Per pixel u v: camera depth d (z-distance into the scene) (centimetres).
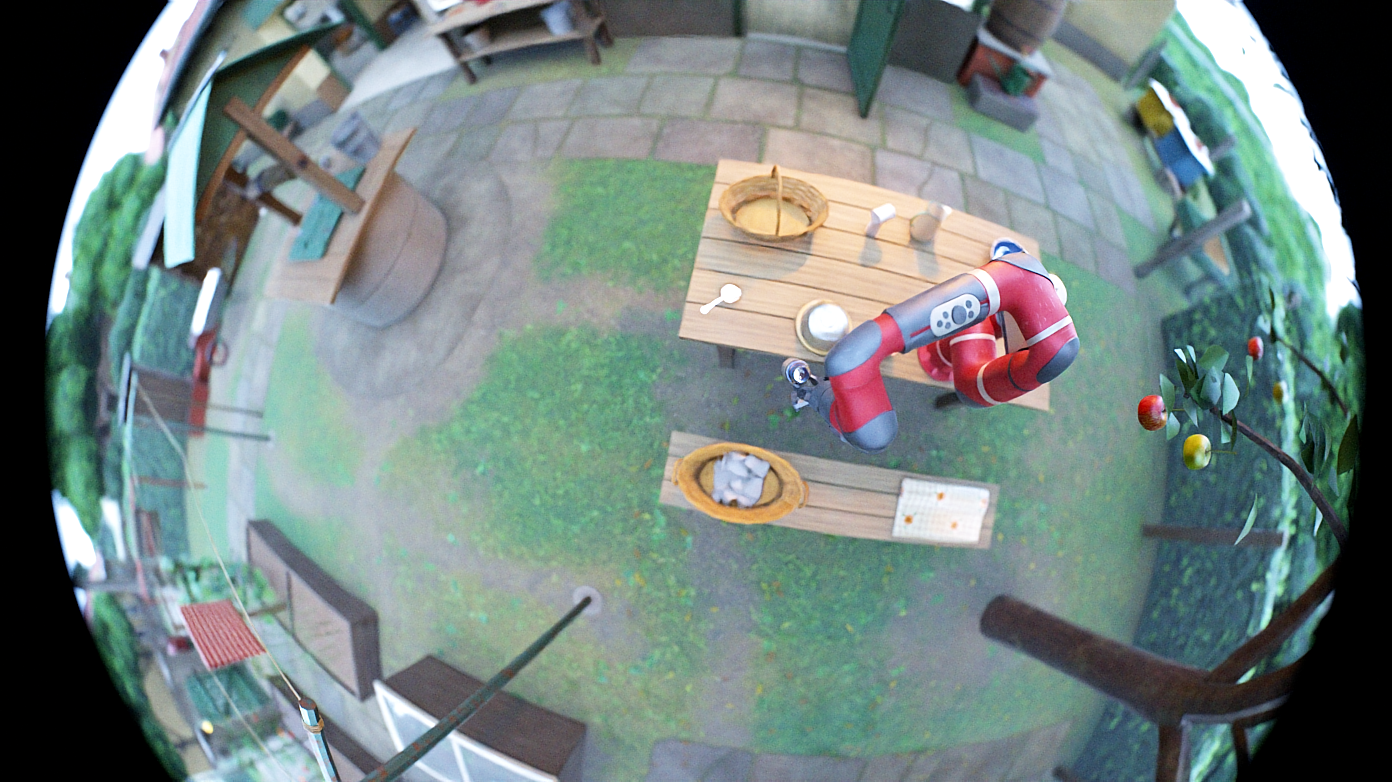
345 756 141.5
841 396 60.7
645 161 232.9
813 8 262.6
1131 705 51.8
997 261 56.0
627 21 247.0
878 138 226.6
